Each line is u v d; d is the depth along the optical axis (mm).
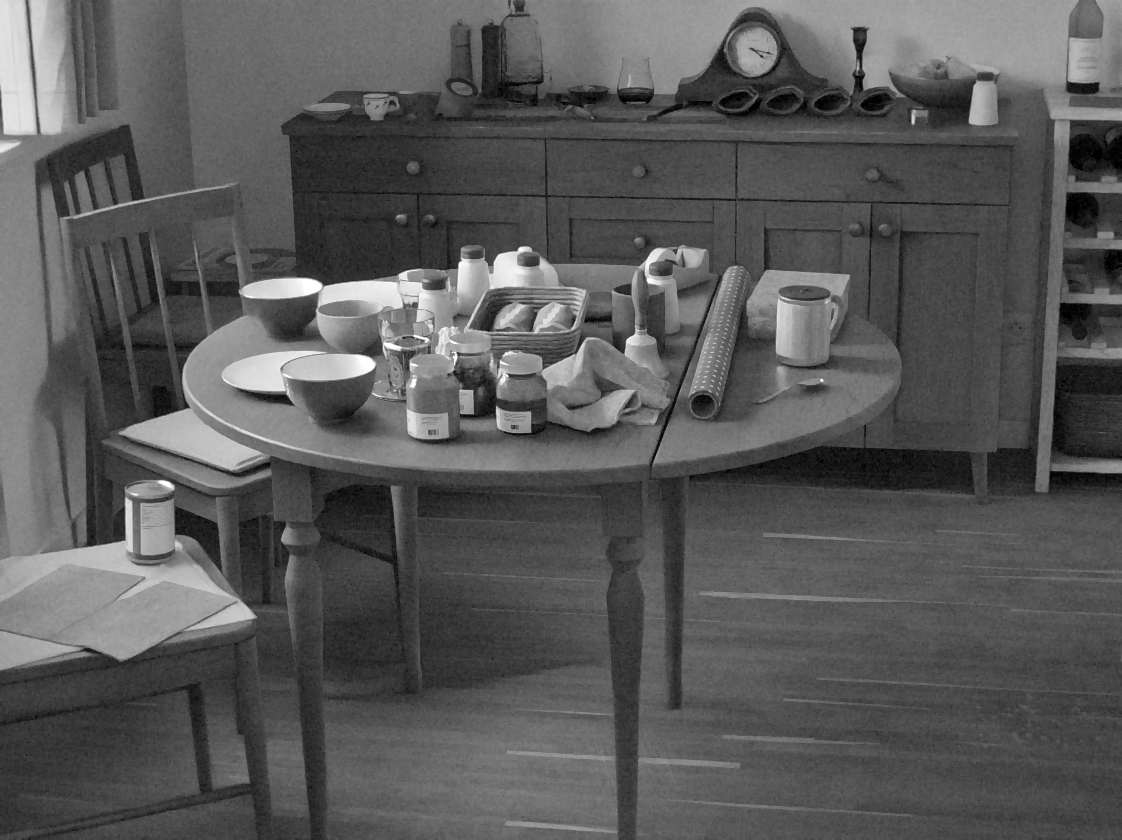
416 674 3721
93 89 3976
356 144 4520
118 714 3670
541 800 3350
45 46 3765
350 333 3132
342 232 4598
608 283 3551
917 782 3383
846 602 4091
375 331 3153
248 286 3289
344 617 4063
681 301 3431
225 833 3263
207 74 4998
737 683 3751
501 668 3829
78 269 3636
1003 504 4592
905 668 3797
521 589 4183
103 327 4345
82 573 3094
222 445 3569
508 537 4456
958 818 3267
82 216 3640
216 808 3340
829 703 3667
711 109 4602
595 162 4444
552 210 4494
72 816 3321
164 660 2875
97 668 2837
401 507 3611
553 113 4583
